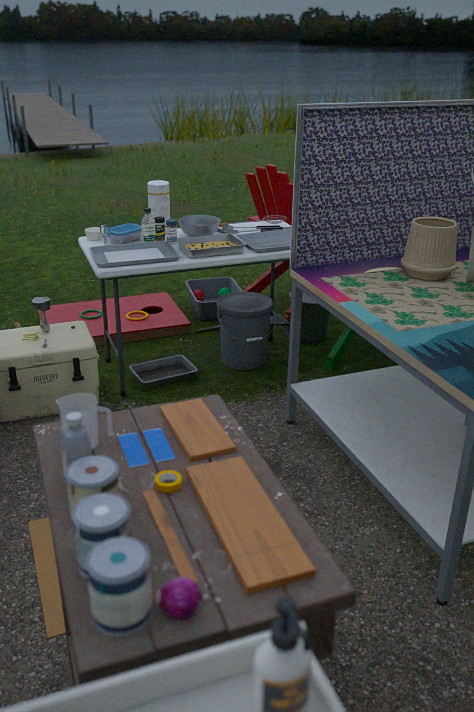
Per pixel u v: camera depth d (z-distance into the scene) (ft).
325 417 9.668
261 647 2.976
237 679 3.236
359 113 9.255
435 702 6.409
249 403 11.518
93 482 4.384
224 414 5.978
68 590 4.085
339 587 4.130
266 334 12.564
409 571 7.964
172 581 3.916
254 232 12.348
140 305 14.944
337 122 9.196
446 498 8.013
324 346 13.635
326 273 9.681
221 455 5.400
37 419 10.977
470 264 9.233
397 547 8.333
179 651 3.773
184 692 3.169
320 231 9.809
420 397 10.227
